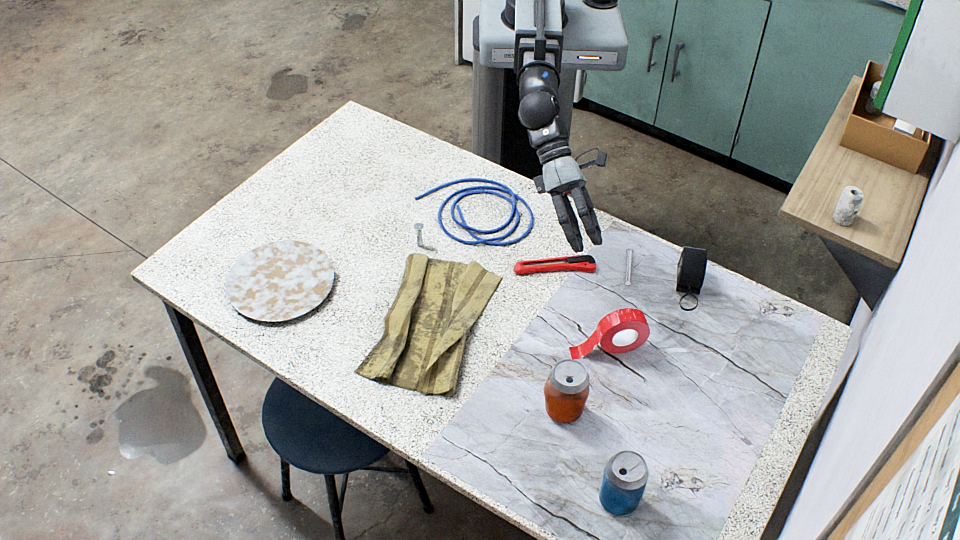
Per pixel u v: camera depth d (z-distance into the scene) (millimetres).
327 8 3740
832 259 2714
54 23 3680
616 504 1250
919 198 1609
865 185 1629
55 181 2890
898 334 1032
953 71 1270
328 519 2041
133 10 3745
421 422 1388
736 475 1328
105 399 2255
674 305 1578
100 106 3208
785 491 1676
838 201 1591
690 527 1263
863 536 517
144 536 1978
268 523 2025
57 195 2838
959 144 1313
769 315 1566
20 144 3040
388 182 1798
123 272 2590
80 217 2761
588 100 3281
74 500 2032
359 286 1592
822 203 1585
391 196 1768
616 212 2838
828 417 1534
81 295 2518
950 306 714
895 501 474
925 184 1640
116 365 2338
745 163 2911
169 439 2177
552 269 1628
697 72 2790
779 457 1353
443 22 3665
